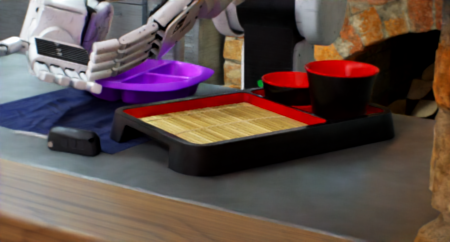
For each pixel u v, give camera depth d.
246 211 0.910
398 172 1.035
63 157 1.060
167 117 1.155
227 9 1.736
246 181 0.996
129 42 1.124
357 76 1.119
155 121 1.141
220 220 0.885
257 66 1.757
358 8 3.065
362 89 1.133
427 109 3.492
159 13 1.154
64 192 0.949
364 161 1.072
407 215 0.907
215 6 1.225
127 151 1.089
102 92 1.300
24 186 0.962
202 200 0.937
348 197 0.954
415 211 0.918
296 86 1.199
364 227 0.875
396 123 1.234
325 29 1.683
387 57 3.638
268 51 1.738
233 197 0.947
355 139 1.125
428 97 3.527
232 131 1.105
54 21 1.288
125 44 1.124
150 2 4.714
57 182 0.977
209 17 1.248
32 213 0.889
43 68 1.168
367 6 3.051
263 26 1.729
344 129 1.115
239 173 1.021
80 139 1.065
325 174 1.024
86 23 1.374
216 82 4.825
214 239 0.840
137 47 1.150
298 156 1.075
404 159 1.082
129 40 1.125
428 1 2.936
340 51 3.134
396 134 1.183
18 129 1.163
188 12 1.171
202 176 1.008
